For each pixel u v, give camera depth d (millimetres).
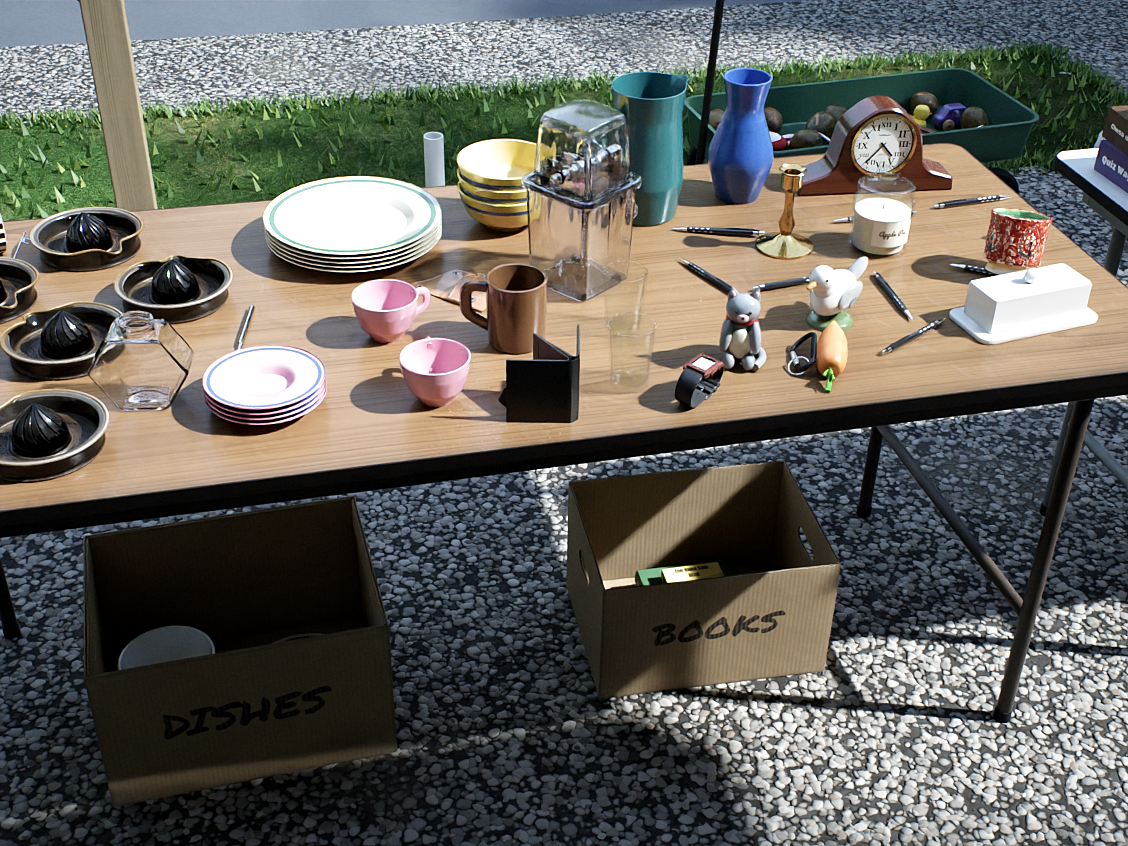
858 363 1923
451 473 1806
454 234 2217
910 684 2473
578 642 2543
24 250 2144
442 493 2899
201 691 2139
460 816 2215
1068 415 2743
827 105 4015
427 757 2313
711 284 2099
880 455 3039
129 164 3413
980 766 2322
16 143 4292
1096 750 2357
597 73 4808
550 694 2435
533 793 2256
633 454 1859
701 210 2305
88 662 2095
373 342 1944
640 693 2439
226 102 4527
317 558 2481
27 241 2168
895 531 2825
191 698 2141
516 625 2577
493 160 2262
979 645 2558
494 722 2379
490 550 2751
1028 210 2325
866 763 2322
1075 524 2855
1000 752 2348
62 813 2209
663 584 2308
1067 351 1959
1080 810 2252
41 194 4009
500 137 4411
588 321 2003
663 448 1865
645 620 2345
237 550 2425
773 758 2326
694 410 1821
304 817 2209
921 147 2334
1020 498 2923
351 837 2178
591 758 2315
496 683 2455
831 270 1942
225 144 4323
